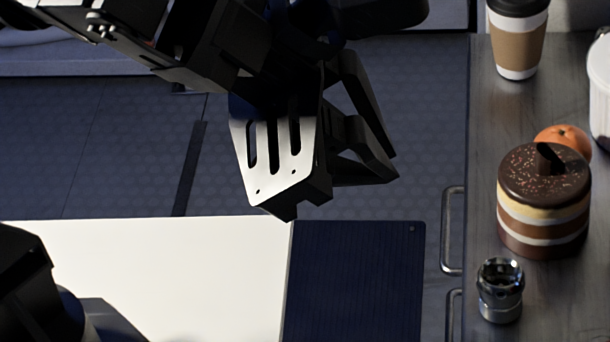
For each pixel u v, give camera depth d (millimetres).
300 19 648
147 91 2872
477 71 1395
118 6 604
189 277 1219
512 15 1304
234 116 696
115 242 1264
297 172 641
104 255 1253
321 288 2382
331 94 2797
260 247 1238
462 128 2670
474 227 1225
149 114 2813
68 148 2758
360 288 2374
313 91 659
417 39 2906
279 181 647
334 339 2290
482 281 1109
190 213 2571
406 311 2322
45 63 2853
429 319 2306
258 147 671
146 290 1213
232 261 1229
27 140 2792
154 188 2636
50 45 2927
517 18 1305
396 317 2312
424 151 2631
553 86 1363
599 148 1287
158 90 2871
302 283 2398
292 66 659
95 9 604
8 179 2705
